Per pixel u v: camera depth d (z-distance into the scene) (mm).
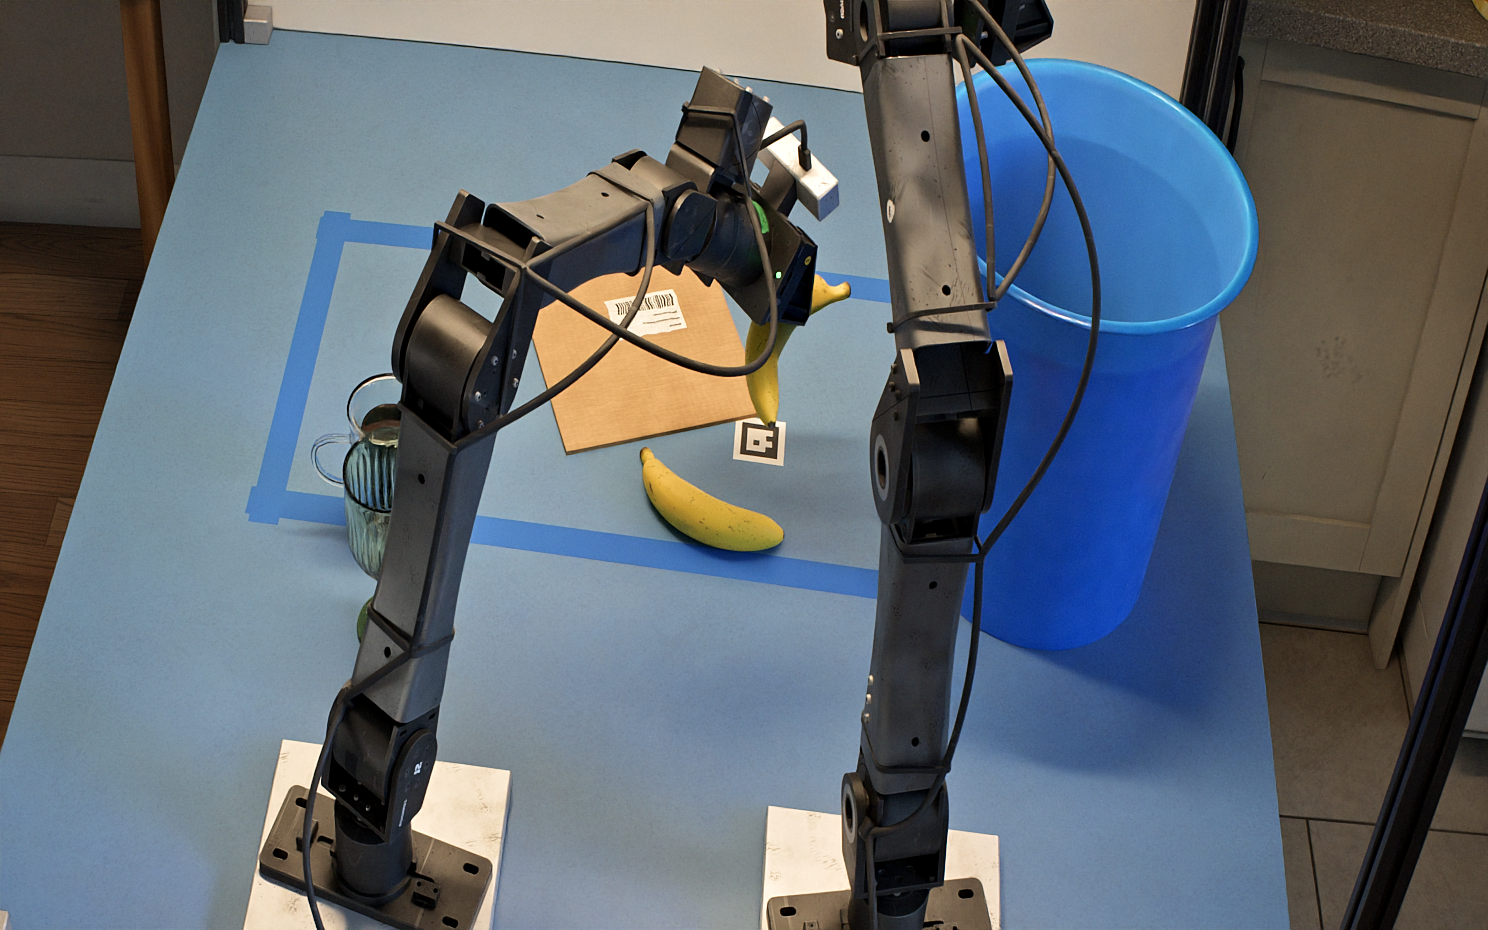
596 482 2116
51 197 3640
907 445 1495
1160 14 2349
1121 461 1853
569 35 2488
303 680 1973
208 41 3439
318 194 2360
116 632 2004
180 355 2215
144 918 1826
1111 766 1924
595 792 1905
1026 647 2001
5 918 1789
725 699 1965
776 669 1985
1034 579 1946
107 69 3487
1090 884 1851
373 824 1760
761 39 2454
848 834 1728
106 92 3514
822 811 1895
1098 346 1763
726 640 2004
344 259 2299
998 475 1897
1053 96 1948
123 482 2113
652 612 2022
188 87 3495
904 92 1506
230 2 2493
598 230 1638
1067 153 1975
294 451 2137
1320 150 2634
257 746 1930
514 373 1633
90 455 2134
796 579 2047
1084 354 1774
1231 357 2844
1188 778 1916
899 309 1505
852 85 2472
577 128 2428
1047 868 1861
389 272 2287
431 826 1862
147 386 2189
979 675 1983
